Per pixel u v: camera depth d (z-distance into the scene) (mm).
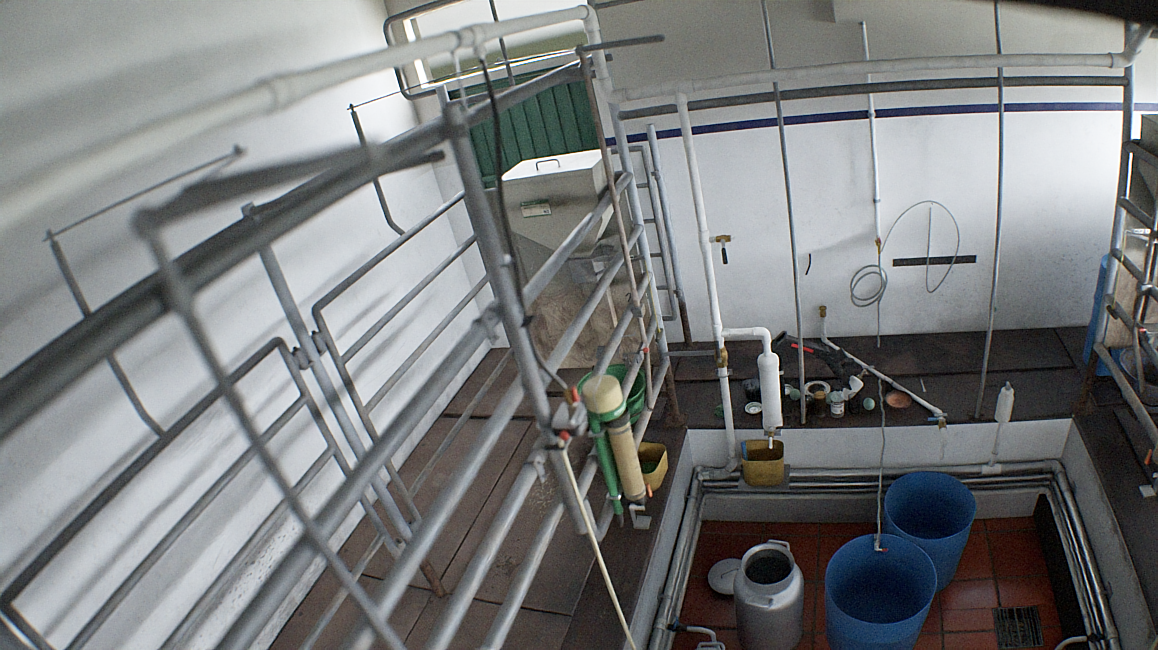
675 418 3287
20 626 909
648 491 2191
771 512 3410
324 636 2398
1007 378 2896
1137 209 1863
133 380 1927
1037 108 2597
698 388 3533
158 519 1964
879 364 3283
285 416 1816
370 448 1163
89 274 1762
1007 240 3002
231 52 2345
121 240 1891
